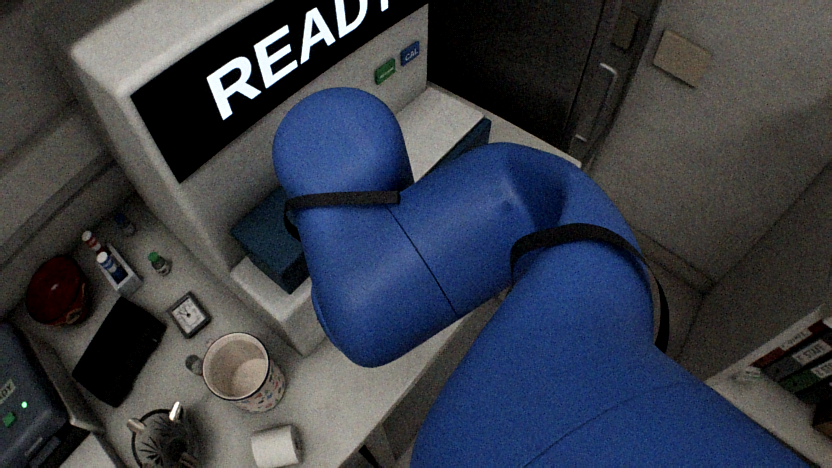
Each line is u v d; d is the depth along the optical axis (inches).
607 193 65.69
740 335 40.92
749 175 46.49
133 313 24.24
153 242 28.72
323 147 9.56
